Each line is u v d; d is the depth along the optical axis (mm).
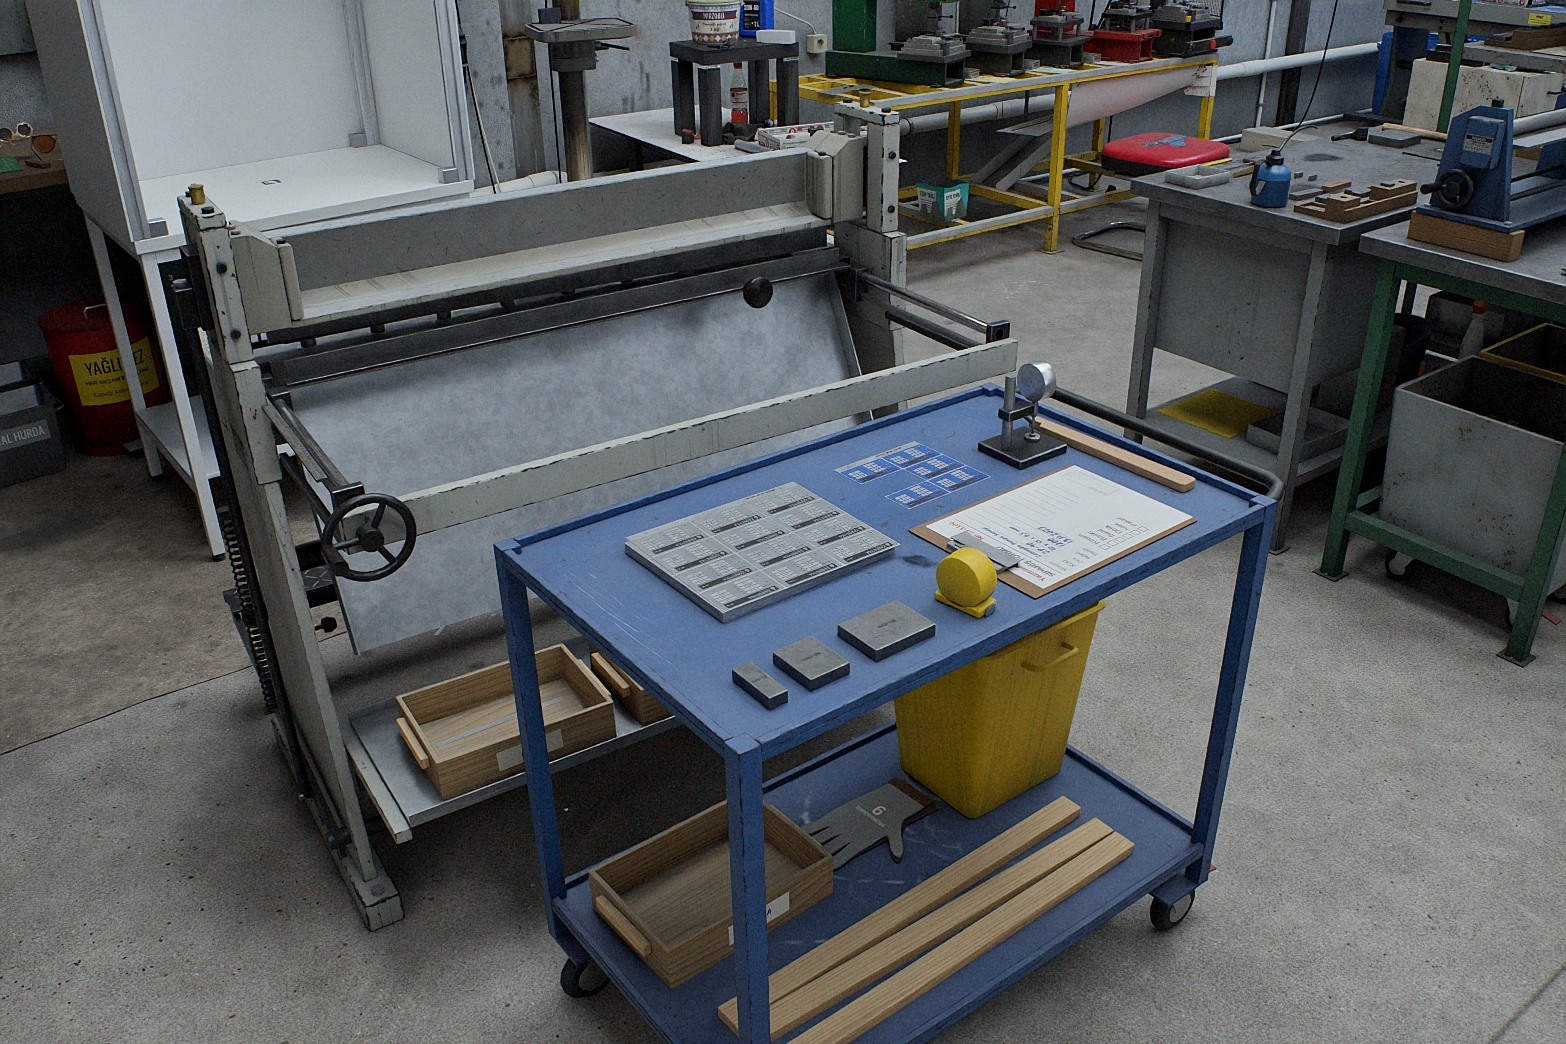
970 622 1537
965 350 2168
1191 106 7370
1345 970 2080
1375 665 2849
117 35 3301
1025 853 2053
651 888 1984
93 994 2059
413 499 1708
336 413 2113
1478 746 2587
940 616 1549
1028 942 1887
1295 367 3093
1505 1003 2008
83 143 3038
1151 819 2119
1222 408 3617
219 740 2660
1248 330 3219
